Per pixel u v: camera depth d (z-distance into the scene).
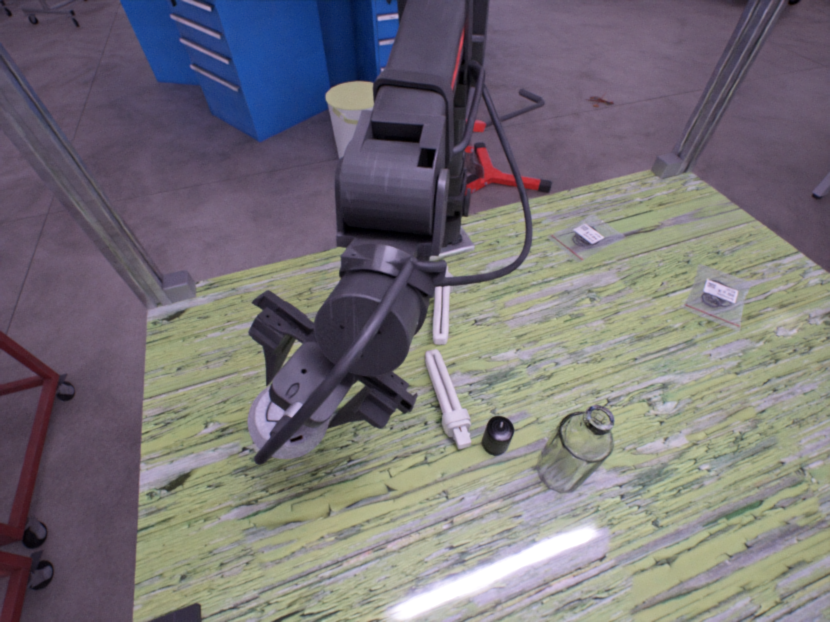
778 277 0.732
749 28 0.713
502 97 3.063
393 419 0.583
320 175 2.496
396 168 0.264
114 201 2.381
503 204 2.291
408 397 0.386
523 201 0.426
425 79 0.300
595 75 3.258
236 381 0.625
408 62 0.316
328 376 0.205
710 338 0.656
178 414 0.594
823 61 3.332
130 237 0.633
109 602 1.201
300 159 2.607
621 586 0.457
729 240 0.792
